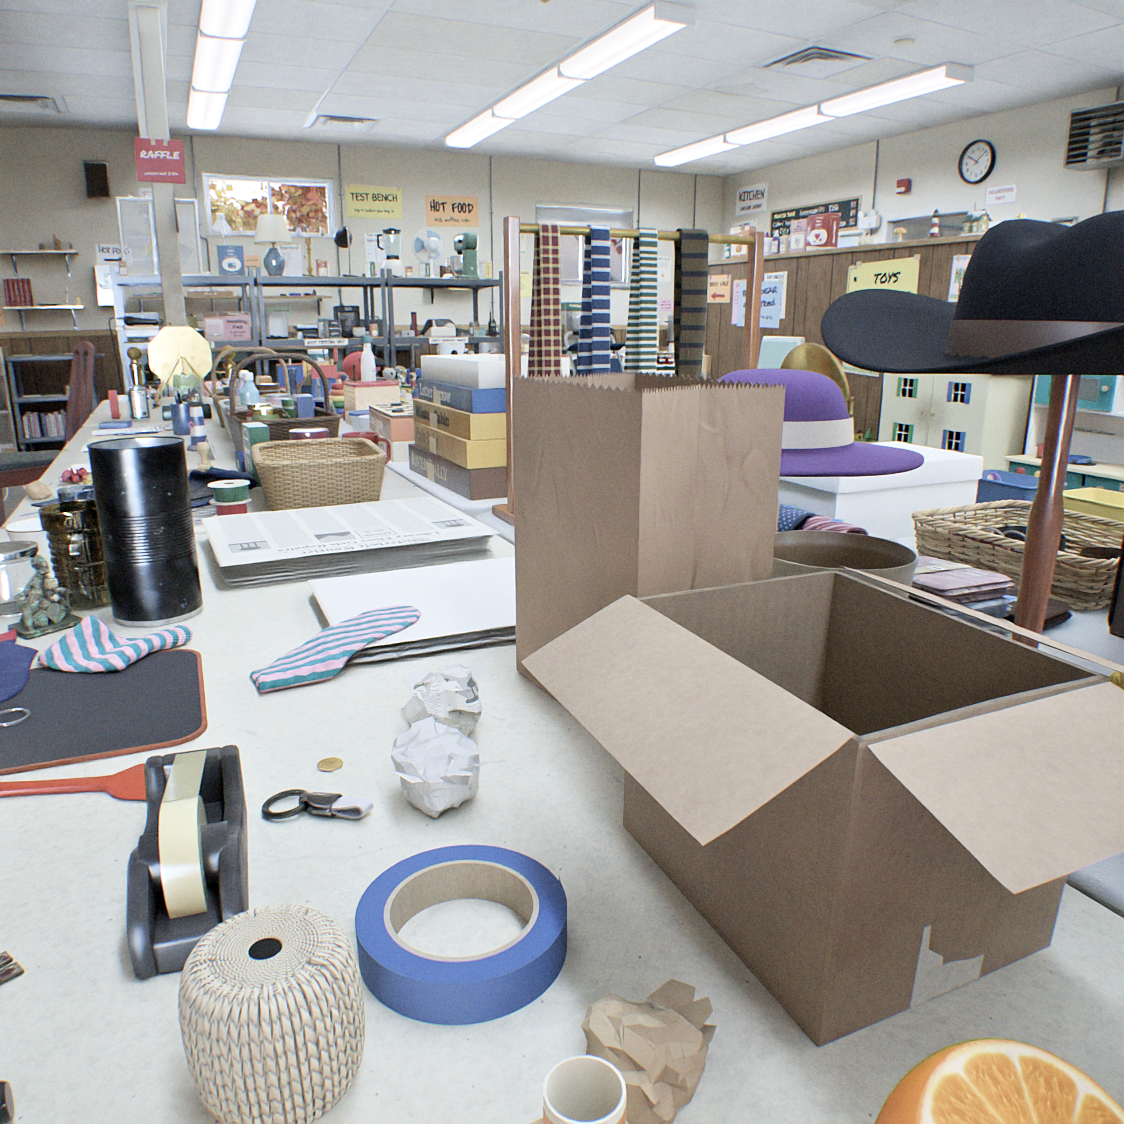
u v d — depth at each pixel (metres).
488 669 0.810
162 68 3.823
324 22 4.561
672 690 0.405
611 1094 0.282
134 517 0.884
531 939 0.415
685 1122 0.342
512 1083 0.361
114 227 7.182
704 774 0.346
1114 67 5.087
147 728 0.677
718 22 4.594
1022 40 4.697
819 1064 0.369
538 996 0.410
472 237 6.257
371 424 2.249
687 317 1.437
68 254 7.075
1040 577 0.694
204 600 1.010
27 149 6.755
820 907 0.368
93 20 4.382
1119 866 0.503
